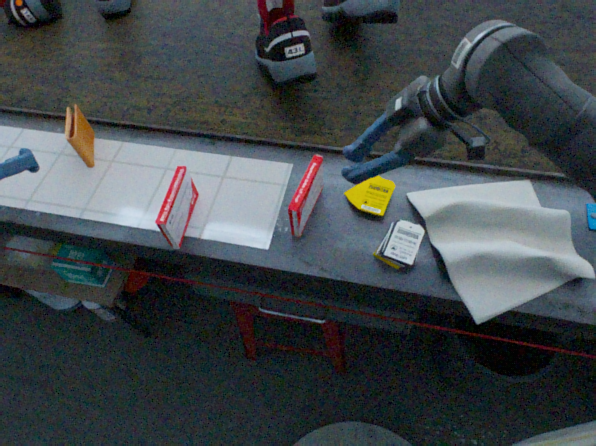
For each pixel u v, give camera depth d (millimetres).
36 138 967
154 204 844
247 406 1340
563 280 702
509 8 1100
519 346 1219
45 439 1332
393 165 579
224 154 904
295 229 760
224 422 1320
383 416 1297
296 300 813
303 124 934
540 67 443
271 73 888
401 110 533
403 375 1356
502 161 842
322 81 1004
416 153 552
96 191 872
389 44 1059
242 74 1038
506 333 1269
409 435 1265
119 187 873
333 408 1319
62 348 1483
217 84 1025
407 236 744
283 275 768
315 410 1319
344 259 752
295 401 1337
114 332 1501
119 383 1406
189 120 966
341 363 1280
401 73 999
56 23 1211
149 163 903
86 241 842
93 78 1069
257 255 768
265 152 898
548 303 684
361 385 1349
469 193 806
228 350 1438
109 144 941
